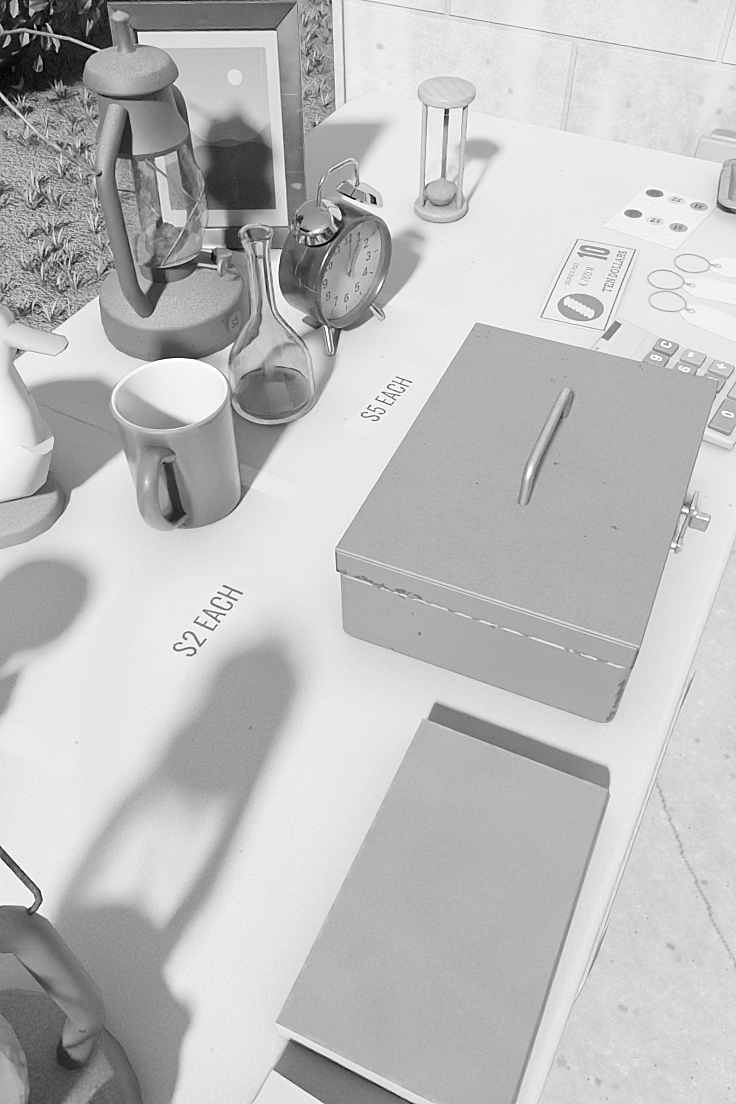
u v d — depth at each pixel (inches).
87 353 31.50
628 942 46.61
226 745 21.33
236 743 21.36
